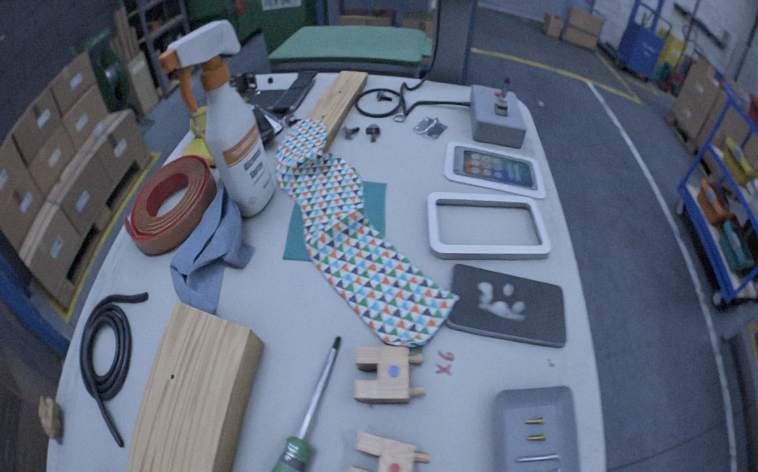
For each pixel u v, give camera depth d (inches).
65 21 26.73
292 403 9.25
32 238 22.11
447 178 16.66
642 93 120.78
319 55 29.26
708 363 36.85
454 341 11.25
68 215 31.58
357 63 29.78
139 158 54.89
